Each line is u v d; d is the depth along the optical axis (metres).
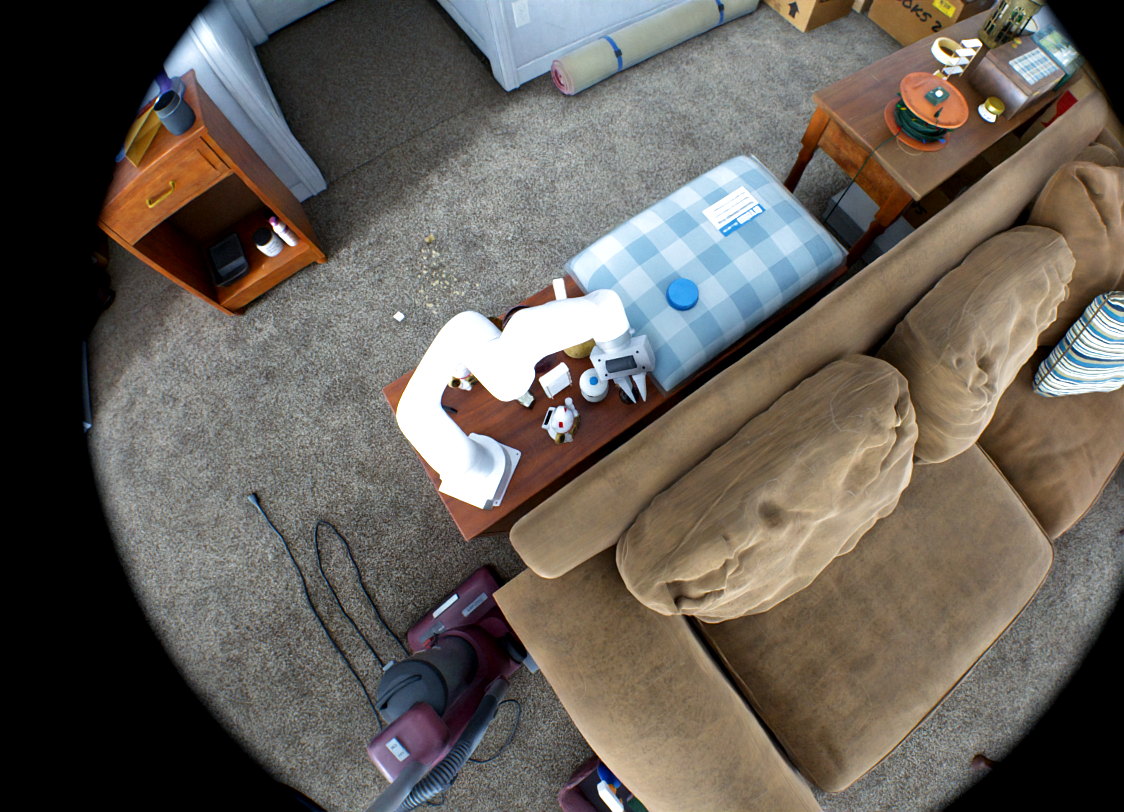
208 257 1.609
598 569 0.846
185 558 1.432
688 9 2.132
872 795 1.281
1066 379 1.163
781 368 0.850
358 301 1.760
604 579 0.841
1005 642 1.432
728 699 0.856
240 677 1.322
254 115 1.481
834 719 0.959
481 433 1.098
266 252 1.633
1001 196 1.001
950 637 1.023
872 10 2.349
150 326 1.703
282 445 1.582
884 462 0.846
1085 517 1.572
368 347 1.702
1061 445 1.201
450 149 2.000
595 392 1.036
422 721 0.759
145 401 1.599
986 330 0.872
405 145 2.002
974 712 1.361
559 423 1.014
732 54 2.242
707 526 0.748
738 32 2.304
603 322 0.894
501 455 1.010
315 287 1.775
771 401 0.862
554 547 0.761
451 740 0.796
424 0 2.330
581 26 2.068
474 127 2.040
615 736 0.767
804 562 0.888
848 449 0.795
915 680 0.990
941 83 1.079
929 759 1.310
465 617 1.360
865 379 0.818
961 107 1.056
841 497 0.843
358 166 1.960
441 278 1.802
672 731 0.766
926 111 1.043
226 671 1.322
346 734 1.300
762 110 2.127
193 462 1.540
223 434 1.578
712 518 0.754
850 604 1.046
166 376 1.637
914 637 1.024
